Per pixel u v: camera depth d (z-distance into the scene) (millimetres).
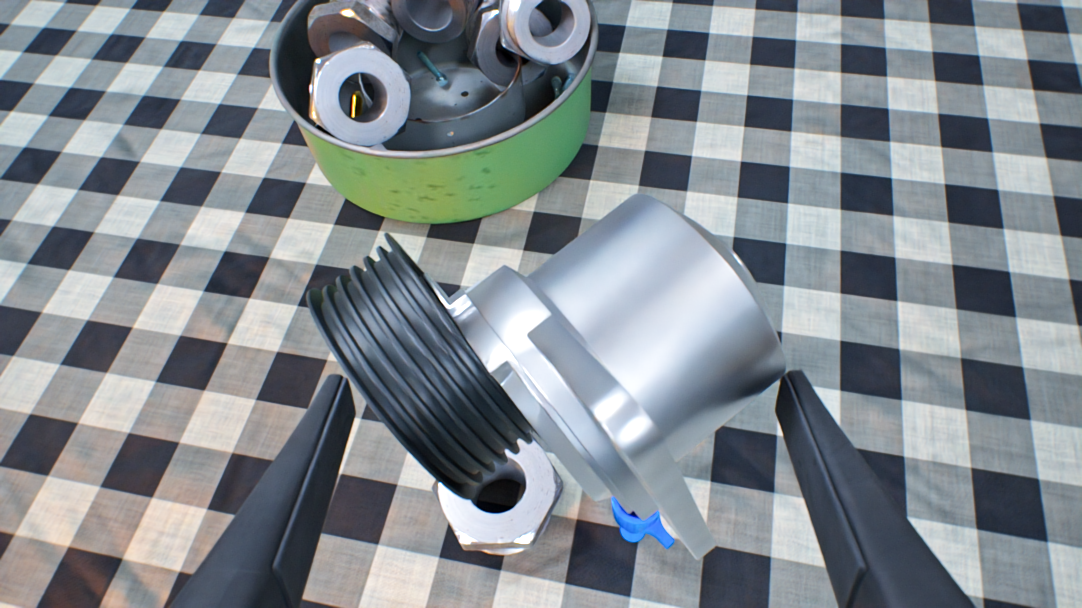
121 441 509
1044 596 422
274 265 581
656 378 138
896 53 664
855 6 702
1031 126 609
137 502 485
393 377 148
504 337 137
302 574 132
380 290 152
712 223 577
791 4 709
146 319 561
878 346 512
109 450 506
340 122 528
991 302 525
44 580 462
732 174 602
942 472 463
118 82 709
